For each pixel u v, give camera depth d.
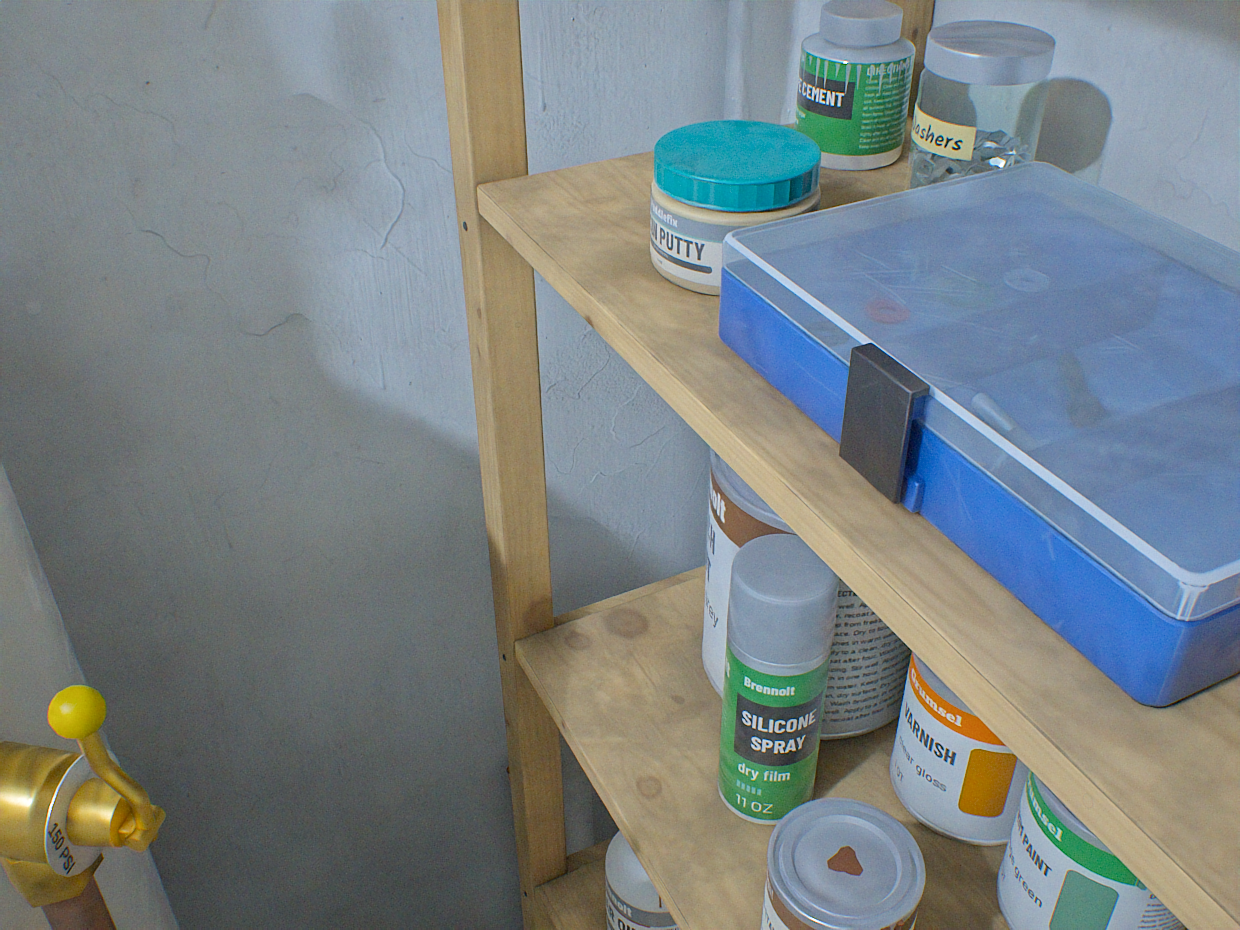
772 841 0.671
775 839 0.673
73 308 0.923
